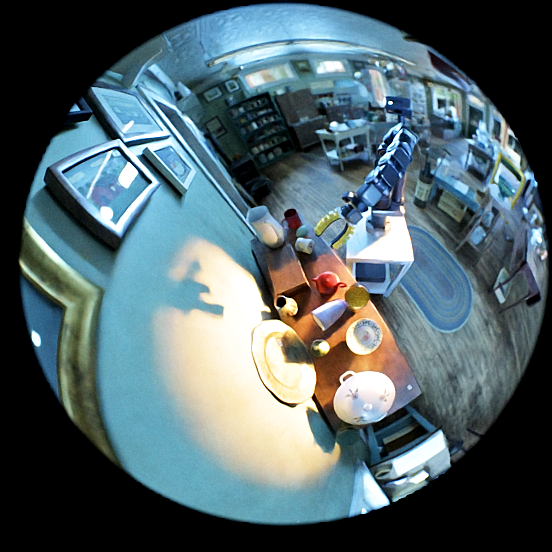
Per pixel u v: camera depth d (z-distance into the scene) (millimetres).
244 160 2426
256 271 826
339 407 304
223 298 380
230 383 213
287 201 2377
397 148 199
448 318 789
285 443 170
